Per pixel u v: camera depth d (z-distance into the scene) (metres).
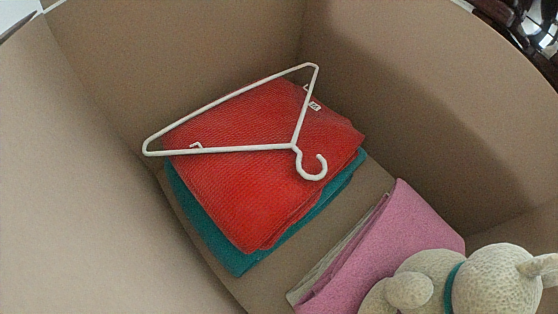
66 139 0.104
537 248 0.120
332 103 0.509
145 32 0.210
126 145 0.300
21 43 0.051
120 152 0.245
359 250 0.250
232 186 0.260
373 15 0.286
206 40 0.295
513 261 0.067
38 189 0.054
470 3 0.196
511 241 0.190
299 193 0.272
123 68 0.221
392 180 0.469
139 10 0.181
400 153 0.418
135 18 0.185
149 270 0.128
